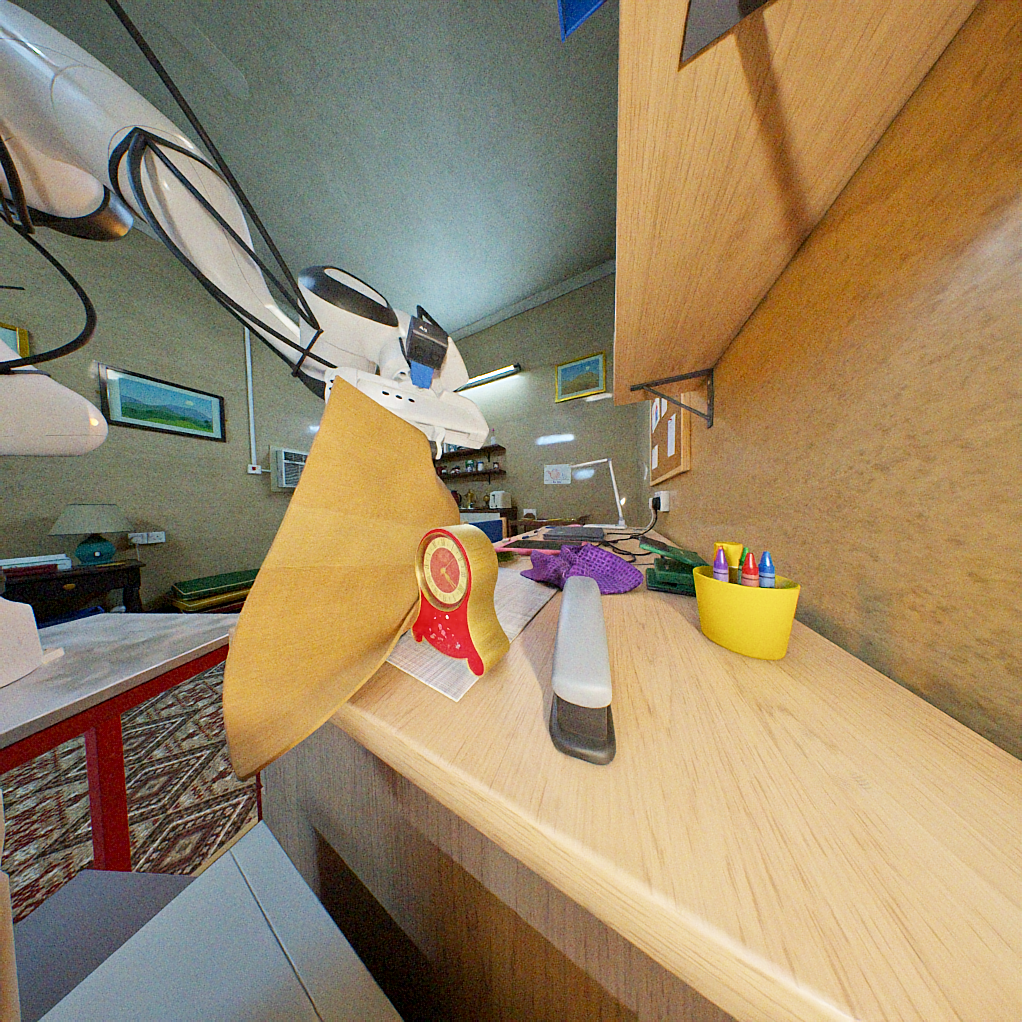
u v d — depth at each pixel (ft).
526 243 6.151
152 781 2.319
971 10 0.450
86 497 4.956
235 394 6.929
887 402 0.599
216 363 6.600
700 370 1.655
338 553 0.630
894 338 0.583
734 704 0.480
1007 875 0.256
